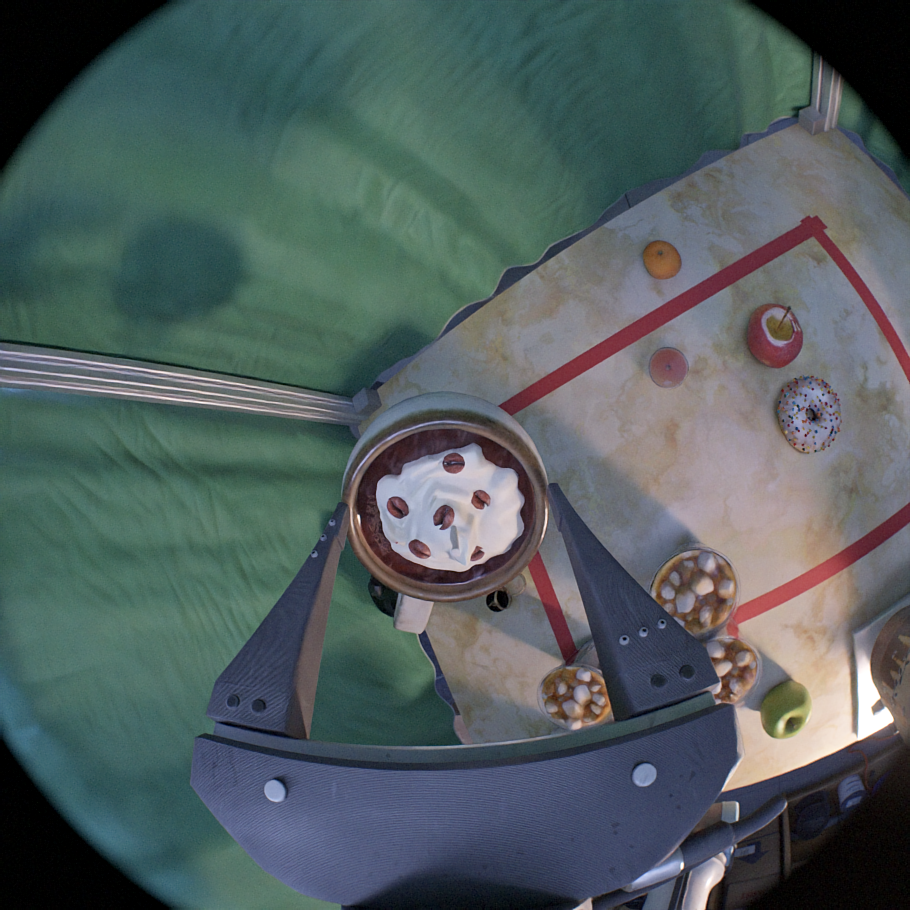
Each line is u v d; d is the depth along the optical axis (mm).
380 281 478
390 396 688
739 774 289
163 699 262
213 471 458
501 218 425
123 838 107
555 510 142
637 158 369
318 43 153
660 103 263
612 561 113
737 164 331
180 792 206
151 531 351
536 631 506
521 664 514
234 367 500
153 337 366
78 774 119
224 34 104
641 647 83
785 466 330
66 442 283
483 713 544
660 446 426
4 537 174
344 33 151
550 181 381
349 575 577
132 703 229
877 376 245
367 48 173
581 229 482
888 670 71
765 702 283
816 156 242
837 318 277
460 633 579
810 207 274
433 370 634
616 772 53
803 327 310
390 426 151
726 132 298
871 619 224
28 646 154
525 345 539
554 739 69
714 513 382
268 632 97
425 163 314
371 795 53
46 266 175
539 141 316
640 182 417
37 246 150
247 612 408
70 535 255
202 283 332
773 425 341
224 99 168
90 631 228
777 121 378
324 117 230
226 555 426
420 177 337
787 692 259
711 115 280
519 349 544
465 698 566
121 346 342
